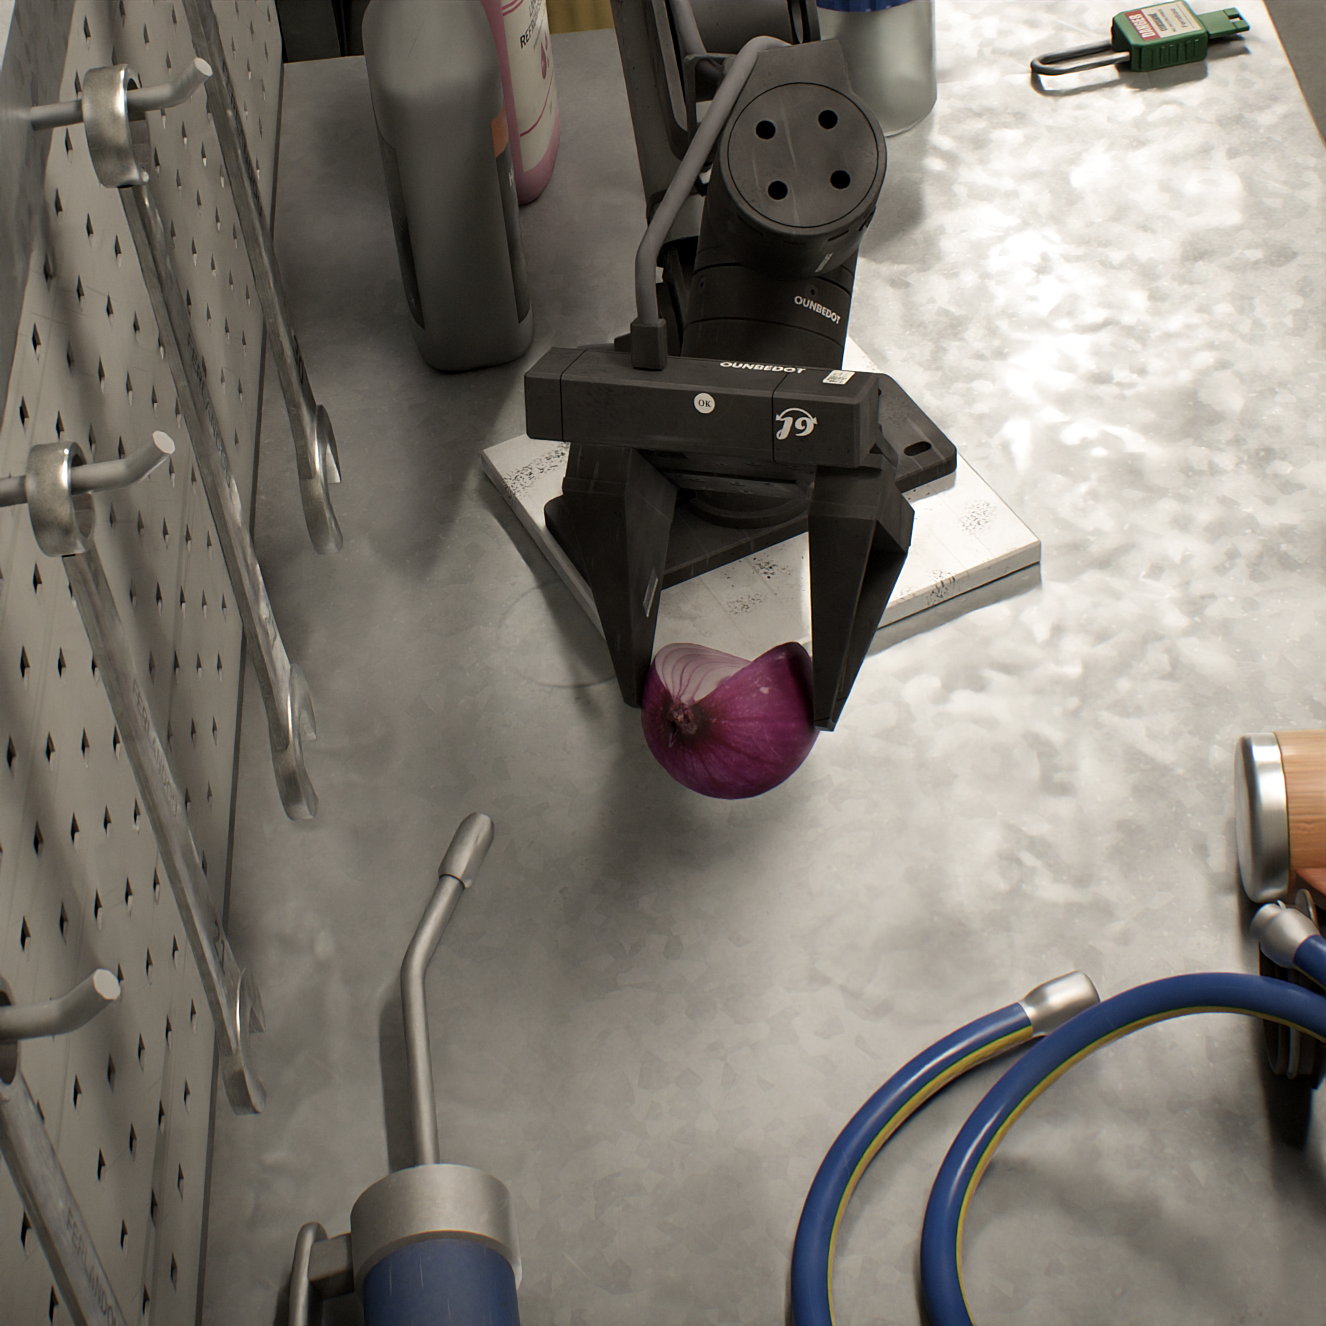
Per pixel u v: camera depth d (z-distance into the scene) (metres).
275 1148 1.152
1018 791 1.251
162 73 1.287
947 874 1.220
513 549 1.405
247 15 1.597
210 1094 1.151
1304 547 1.344
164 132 1.276
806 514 1.366
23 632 0.908
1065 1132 1.116
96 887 0.978
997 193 1.580
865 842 1.239
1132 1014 1.095
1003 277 1.523
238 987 0.968
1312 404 1.420
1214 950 1.174
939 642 1.325
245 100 1.553
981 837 1.233
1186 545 1.354
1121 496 1.385
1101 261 1.524
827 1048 1.159
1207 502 1.375
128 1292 0.964
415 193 1.440
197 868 0.929
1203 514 1.369
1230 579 1.334
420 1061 1.132
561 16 1.994
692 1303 1.077
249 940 1.236
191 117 1.358
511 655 1.350
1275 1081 1.123
